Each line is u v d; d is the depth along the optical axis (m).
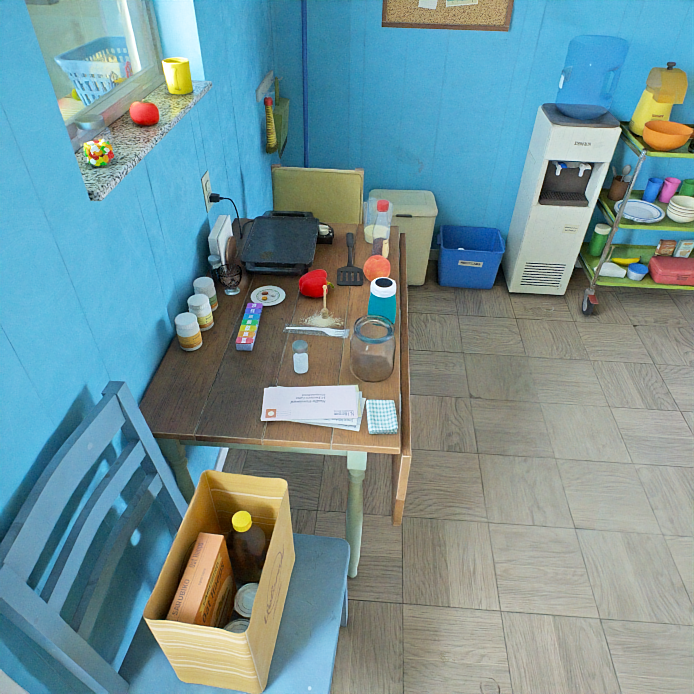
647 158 2.724
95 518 0.969
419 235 2.751
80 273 0.981
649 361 2.525
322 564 1.257
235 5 1.860
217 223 1.647
